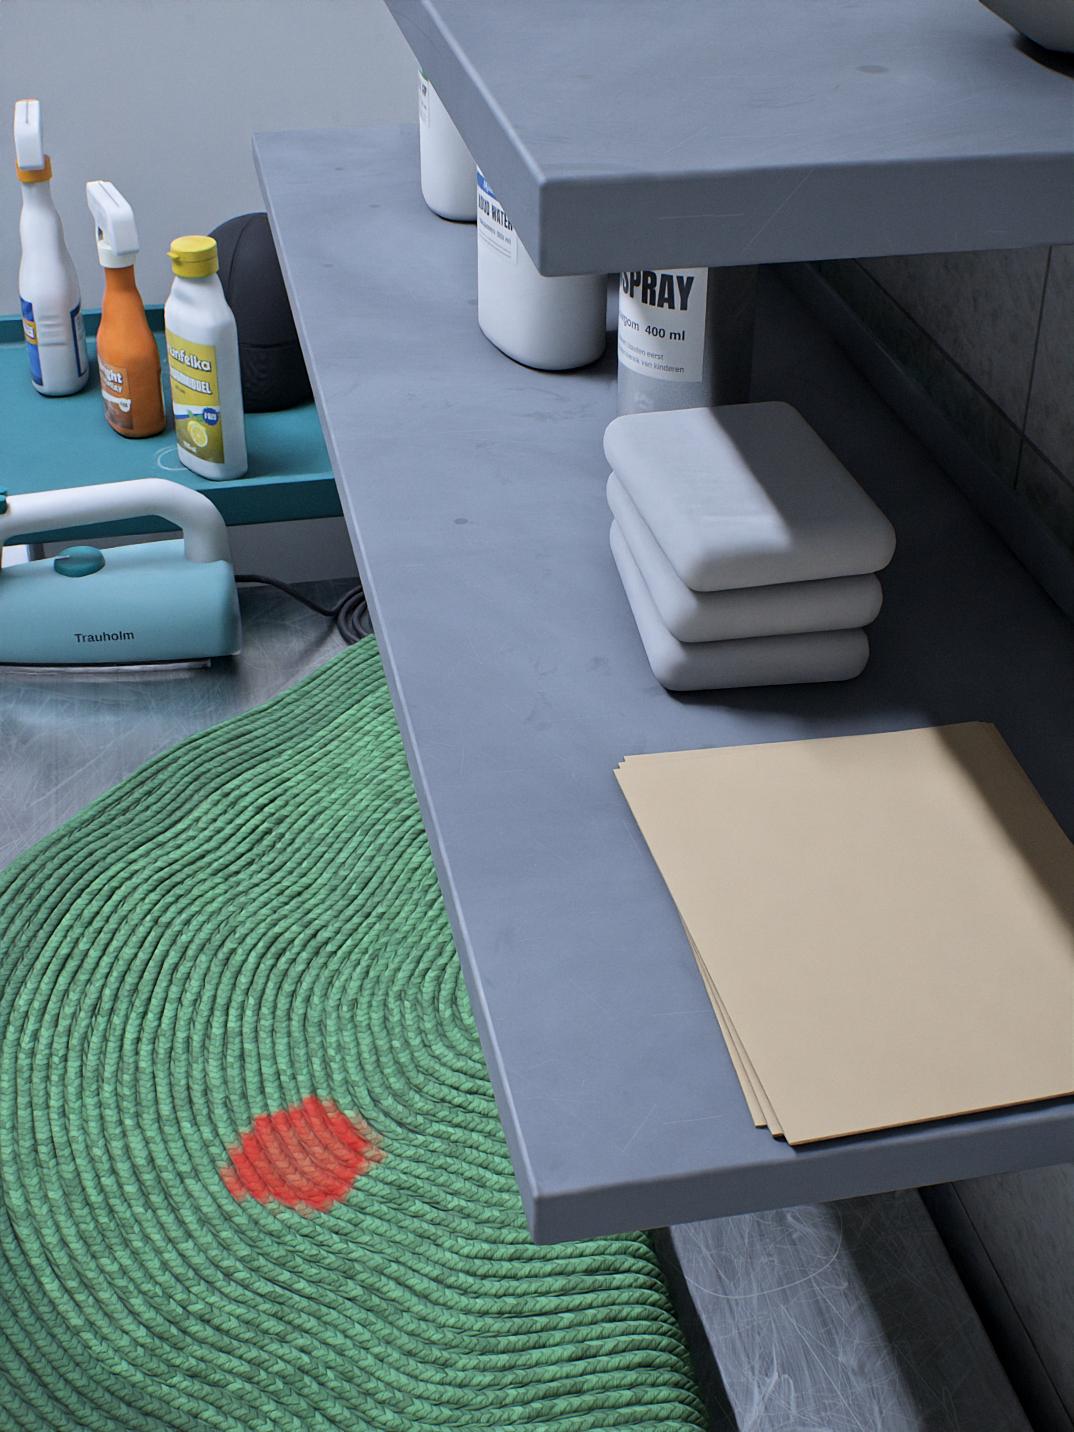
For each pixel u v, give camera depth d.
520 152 0.421
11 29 1.943
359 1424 0.970
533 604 0.854
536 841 0.710
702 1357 1.028
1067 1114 0.596
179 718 1.539
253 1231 1.075
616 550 0.864
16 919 1.305
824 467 0.800
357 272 1.193
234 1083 1.172
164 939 1.284
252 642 1.637
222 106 2.028
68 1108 1.157
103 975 1.254
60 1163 1.118
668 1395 0.939
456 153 1.241
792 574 0.759
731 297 0.907
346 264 1.204
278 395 1.894
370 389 1.046
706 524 0.757
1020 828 0.713
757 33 0.504
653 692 0.795
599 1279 1.001
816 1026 0.623
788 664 0.786
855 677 0.806
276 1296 1.039
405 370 1.067
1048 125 0.438
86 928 1.297
